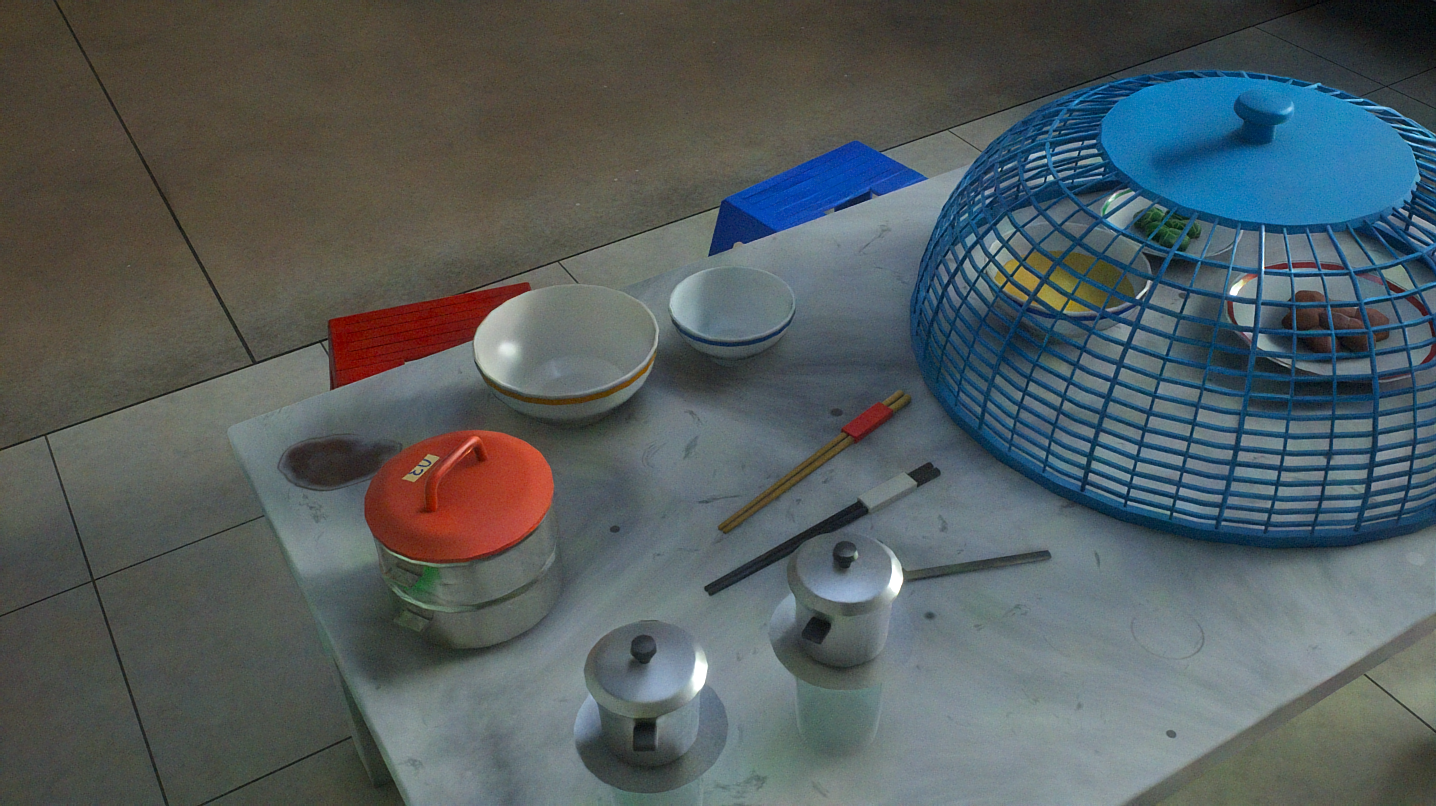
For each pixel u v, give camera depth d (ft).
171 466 6.101
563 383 4.008
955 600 3.352
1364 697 4.941
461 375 4.099
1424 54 8.880
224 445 6.203
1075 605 3.328
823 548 2.784
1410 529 3.471
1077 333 3.979
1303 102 3.887
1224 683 3.134
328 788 4.767
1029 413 3.890
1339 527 3.507
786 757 3.011
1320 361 4.004
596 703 2.755
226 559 5.644
